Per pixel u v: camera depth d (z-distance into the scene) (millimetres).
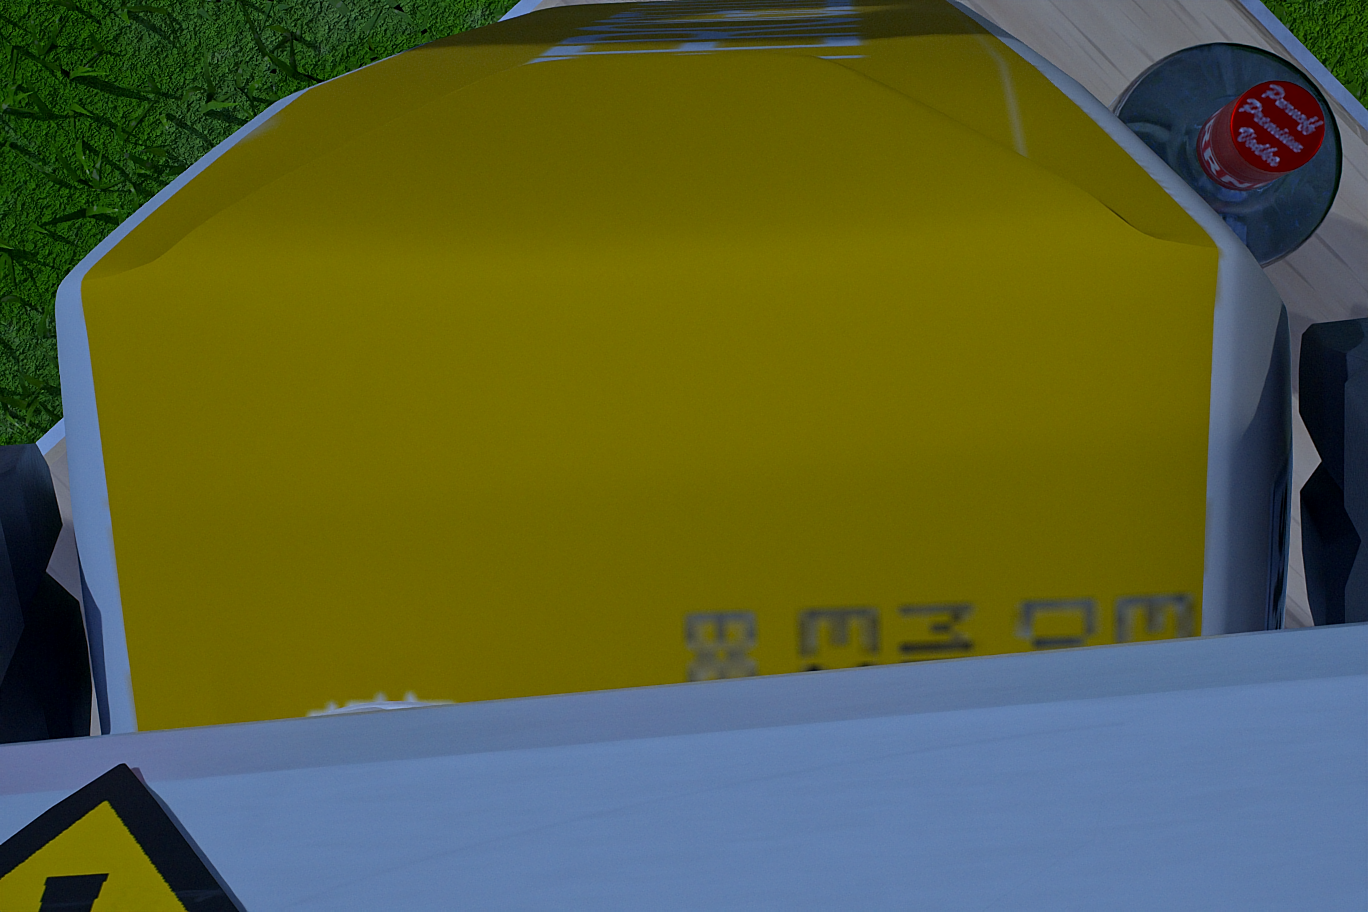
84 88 1378
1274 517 149
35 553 148
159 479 139
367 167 143
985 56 165
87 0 1379
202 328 137
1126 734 96
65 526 616
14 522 146
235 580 139
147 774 99
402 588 139
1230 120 465
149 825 95
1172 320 135
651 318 135
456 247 137
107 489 139
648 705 101
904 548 137
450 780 97
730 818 93
